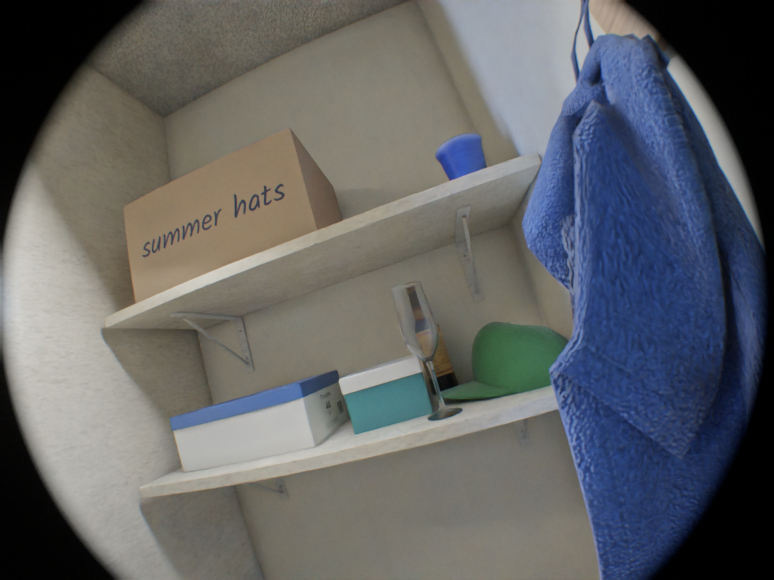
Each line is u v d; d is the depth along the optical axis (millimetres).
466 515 734
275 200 584
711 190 120
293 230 572
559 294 595
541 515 701
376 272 823
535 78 402
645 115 115
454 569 727
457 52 689
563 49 315
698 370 131
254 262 554
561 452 705
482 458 738
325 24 878
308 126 896
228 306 747
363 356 812
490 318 760
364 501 783
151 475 630
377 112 858
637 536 142
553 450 709
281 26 843
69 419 506
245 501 844
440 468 755
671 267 133
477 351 576
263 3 758
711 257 110
